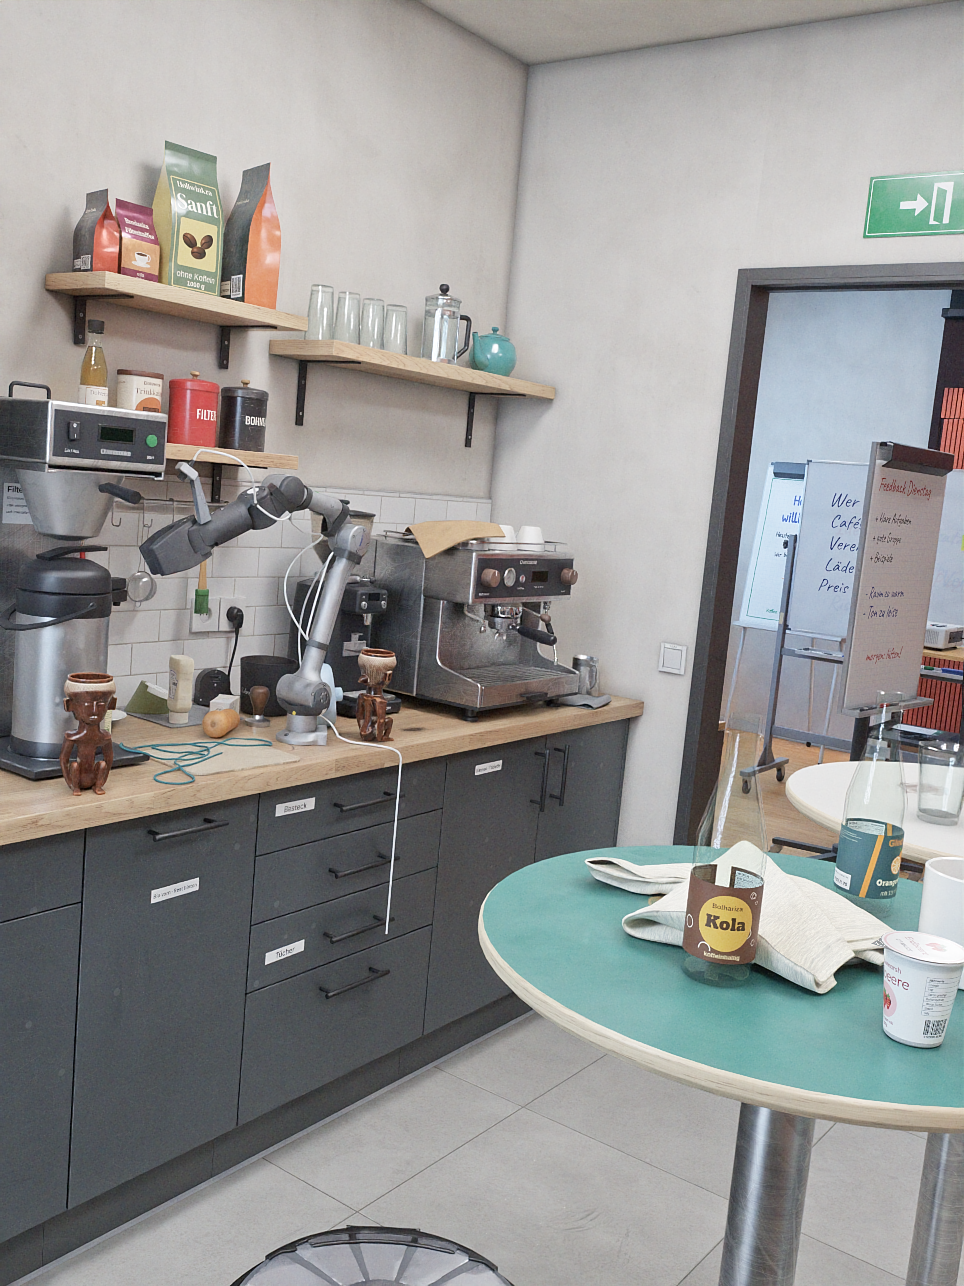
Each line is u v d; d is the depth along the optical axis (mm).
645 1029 921
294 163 2989
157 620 2850
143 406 2580
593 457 3609
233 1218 2434
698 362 3393
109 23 2529
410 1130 2822
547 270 3671
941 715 7331
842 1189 2740
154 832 2176
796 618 6432
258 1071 2515
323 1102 2804
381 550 3130
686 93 3373
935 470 4874
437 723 2957
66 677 2193
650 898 1222
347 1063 2749
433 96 3354
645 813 3566
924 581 5028
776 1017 965
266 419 3040
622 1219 2550
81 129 2514
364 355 2970
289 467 2852
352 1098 2889
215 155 2795
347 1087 2867
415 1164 2684
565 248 3629
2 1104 2023
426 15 3284
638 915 1098
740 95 3280
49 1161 2119
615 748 3534
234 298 2766
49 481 2133
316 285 3109
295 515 3158
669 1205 2616
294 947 2546
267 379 3023
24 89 2402
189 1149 2388
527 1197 2598
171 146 2620
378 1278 1549
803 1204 1150
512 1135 2841
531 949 1060
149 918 2218
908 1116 838
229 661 3050
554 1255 2410
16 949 2000
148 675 2853
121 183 2609
